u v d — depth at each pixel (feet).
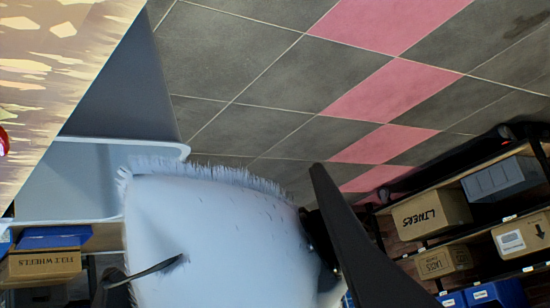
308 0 5.448
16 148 1.483
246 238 0.366
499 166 10.859
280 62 6.456
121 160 3.944
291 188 11.482
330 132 8.959
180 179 0.378
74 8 1.017
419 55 7.116
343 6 5.686
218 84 6.611
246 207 0.386
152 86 3.194
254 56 6.197
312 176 0.384
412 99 8.443
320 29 5.990
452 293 11.172
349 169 11.148
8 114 1.310
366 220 16.009
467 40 7.034
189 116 7.240
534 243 10.077
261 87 6.934
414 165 11.957
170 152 3.309
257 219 0.380
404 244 14.853
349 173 11.416
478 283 10.643
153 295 0.361
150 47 3.345
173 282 0.355
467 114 9.650
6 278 8.408
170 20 5.246
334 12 5.749
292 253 0.387
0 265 8.706
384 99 8.194
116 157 4.023
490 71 8.122
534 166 10.967
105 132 2.856
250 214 0.382
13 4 0.972
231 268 0.357
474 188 11.261
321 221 0.408
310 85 7.197
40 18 1.022
